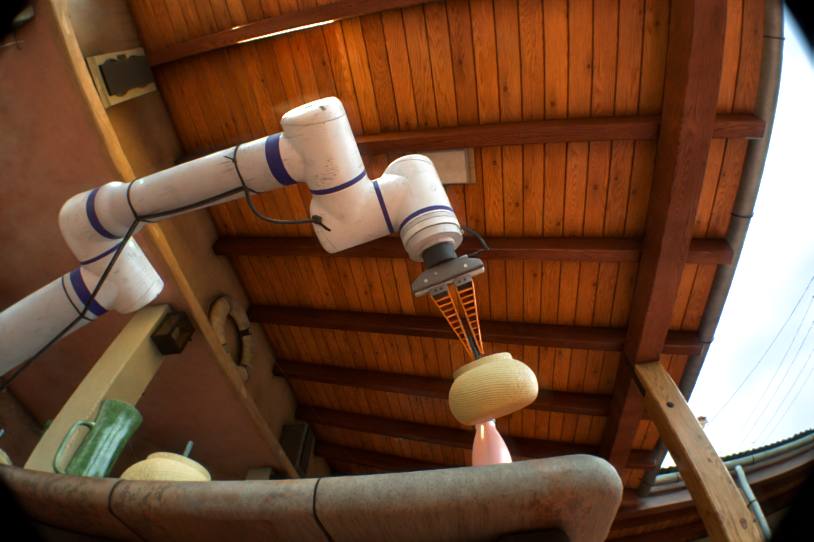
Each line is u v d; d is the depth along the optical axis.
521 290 2.454
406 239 0.641
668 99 1.492
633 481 3.229
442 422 3.458
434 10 1.737
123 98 1.763
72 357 2.349
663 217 1.676
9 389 2.589
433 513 0.317
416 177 0.659
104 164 1.668
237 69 2.156
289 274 2.957
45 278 2.012
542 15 1.631
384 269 2.669
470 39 1.766
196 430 2.715
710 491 1.481
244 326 2.974
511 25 1.687
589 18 1.583
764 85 1.478
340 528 0.335
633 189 1.928
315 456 4.203
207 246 2.757
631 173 1.891
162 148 2.365
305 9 1.754
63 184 1.715
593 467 0.315
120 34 2.026
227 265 2.995
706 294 2.113
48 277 2.008
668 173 1.586
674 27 1.350
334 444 4.230
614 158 1.875
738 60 1.484
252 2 1.923
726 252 1.817
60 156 1.641
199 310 2.183
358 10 1.696
